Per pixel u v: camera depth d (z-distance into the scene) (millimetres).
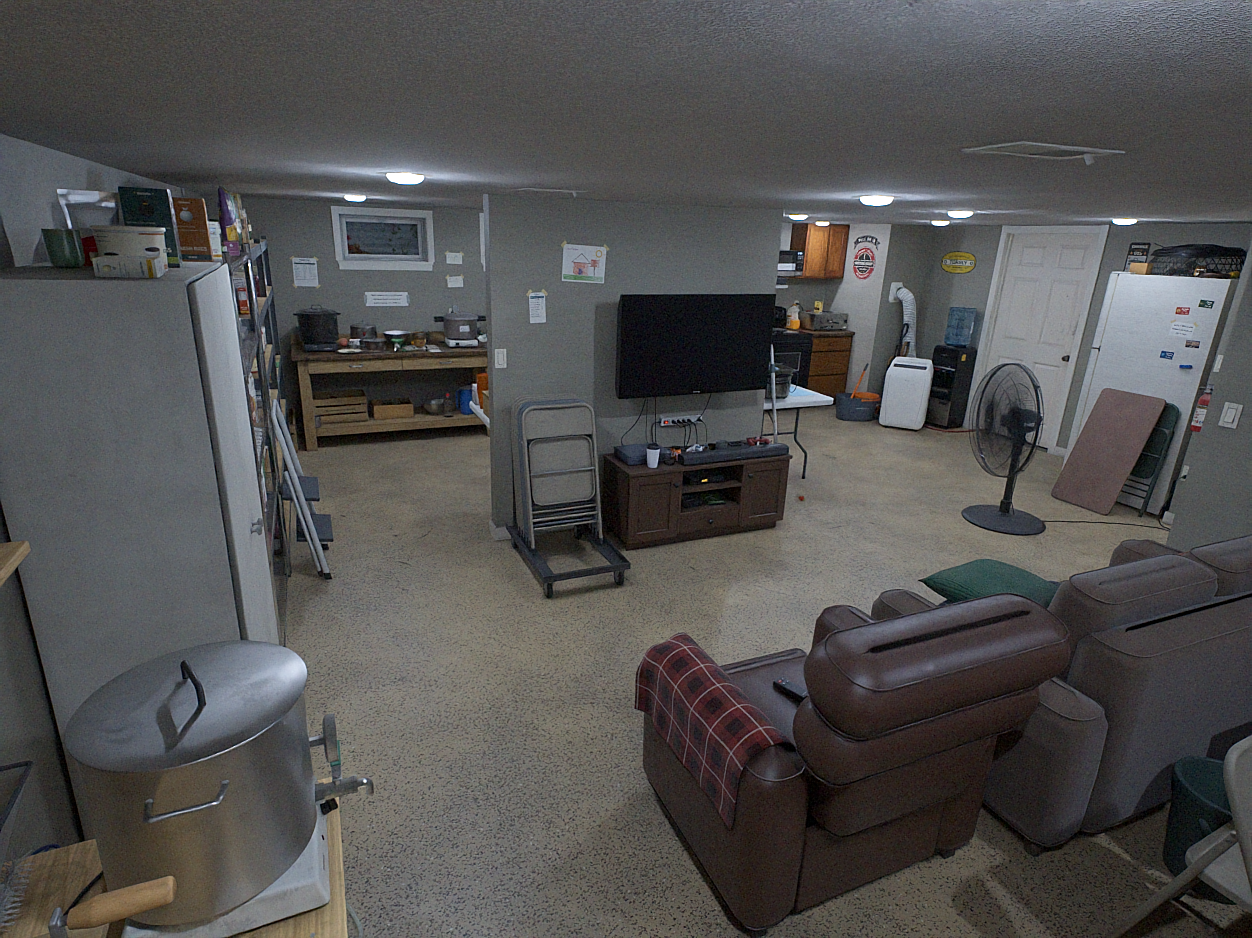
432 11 663
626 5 625
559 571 4204
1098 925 2140
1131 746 2230
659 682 2317
